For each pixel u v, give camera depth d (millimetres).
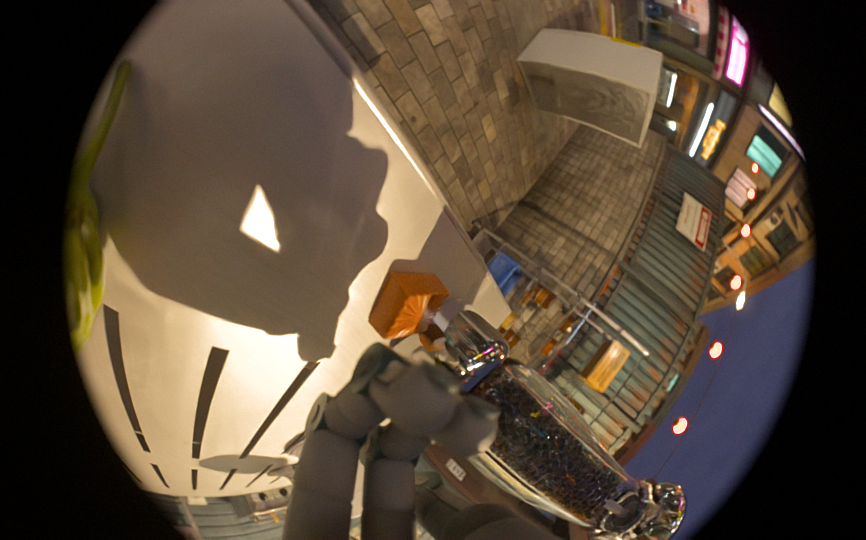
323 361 83
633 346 1220
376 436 51
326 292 65
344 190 51
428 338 109
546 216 1854
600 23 1155
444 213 83
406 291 76
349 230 59
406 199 67
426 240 85
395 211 67
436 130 1001
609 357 969
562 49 798
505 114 1232
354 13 438
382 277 80
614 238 1506
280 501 380
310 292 61
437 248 92
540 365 1397
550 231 1787
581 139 1998
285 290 54
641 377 1075
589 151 1905
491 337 113
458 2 582
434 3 545
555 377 1395
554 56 825
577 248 1627
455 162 1218
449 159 1176
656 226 1423
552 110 1257
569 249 1659
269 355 60
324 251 57
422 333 111
